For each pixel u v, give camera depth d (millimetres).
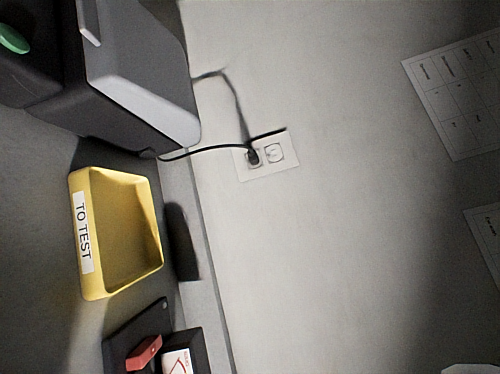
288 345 288
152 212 260
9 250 132
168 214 326
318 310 290
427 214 289
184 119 223
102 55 150
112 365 166
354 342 277
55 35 153
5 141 147
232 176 343
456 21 329
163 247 295
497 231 272
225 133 358
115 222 219
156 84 184
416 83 321
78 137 208
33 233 148
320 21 367
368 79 335
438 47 326
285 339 290
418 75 322
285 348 288
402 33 339
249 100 362
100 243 194
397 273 283
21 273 135
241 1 401
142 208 263
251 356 293
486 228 274
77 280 168
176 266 310
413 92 320
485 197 282
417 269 280
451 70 316
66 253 165
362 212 303
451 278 272
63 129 194
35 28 138
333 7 367
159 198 322
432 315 269
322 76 348
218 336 284
